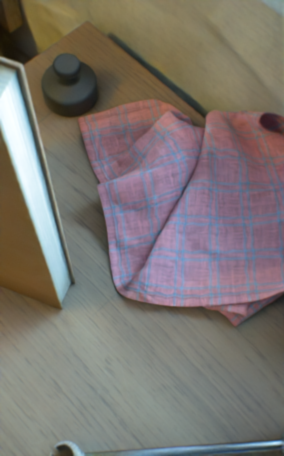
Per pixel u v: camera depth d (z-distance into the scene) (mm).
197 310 523
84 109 593
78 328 515
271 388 498
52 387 496
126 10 621
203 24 540
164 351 509
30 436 481
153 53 642
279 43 480
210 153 540
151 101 600
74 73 563
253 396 495
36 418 486
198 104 645
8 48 947
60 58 567
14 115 294
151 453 459
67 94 579
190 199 523
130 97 608
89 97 584
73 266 537
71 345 510
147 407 491
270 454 478
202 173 528
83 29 641
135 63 625
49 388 496
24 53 903
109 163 576
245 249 527
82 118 596
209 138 547
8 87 277
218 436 483
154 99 602
